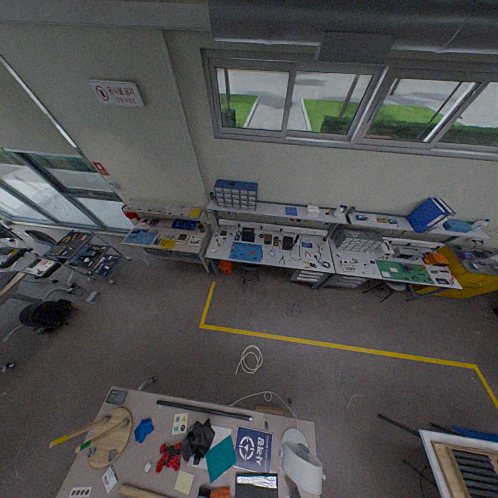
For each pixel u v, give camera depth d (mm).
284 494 1049
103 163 1868
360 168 1543
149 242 2253
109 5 927
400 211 1888
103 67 1184
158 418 1240
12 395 1791
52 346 2078
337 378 1960
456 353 2155
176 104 1313
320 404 1816
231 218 2291
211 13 739
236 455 1140
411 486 1496
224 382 1909
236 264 2904
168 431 1201
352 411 1789
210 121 1381
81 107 1419
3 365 1867
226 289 2611
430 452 1237
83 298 2337
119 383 1877
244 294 2569
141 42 1059
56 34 1079
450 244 2185
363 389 1905
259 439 1189
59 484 1450
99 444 1141
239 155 1589
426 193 1665
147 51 1089
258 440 1186
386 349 2161
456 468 1162
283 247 2165
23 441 1594
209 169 1757
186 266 2850
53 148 1769
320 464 1003
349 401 1838
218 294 2557
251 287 2644
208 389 1867
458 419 1774
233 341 2168
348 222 1938
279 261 2089
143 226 2439
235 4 715
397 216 1913
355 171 1573
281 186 1817
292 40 791
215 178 1841
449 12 666
